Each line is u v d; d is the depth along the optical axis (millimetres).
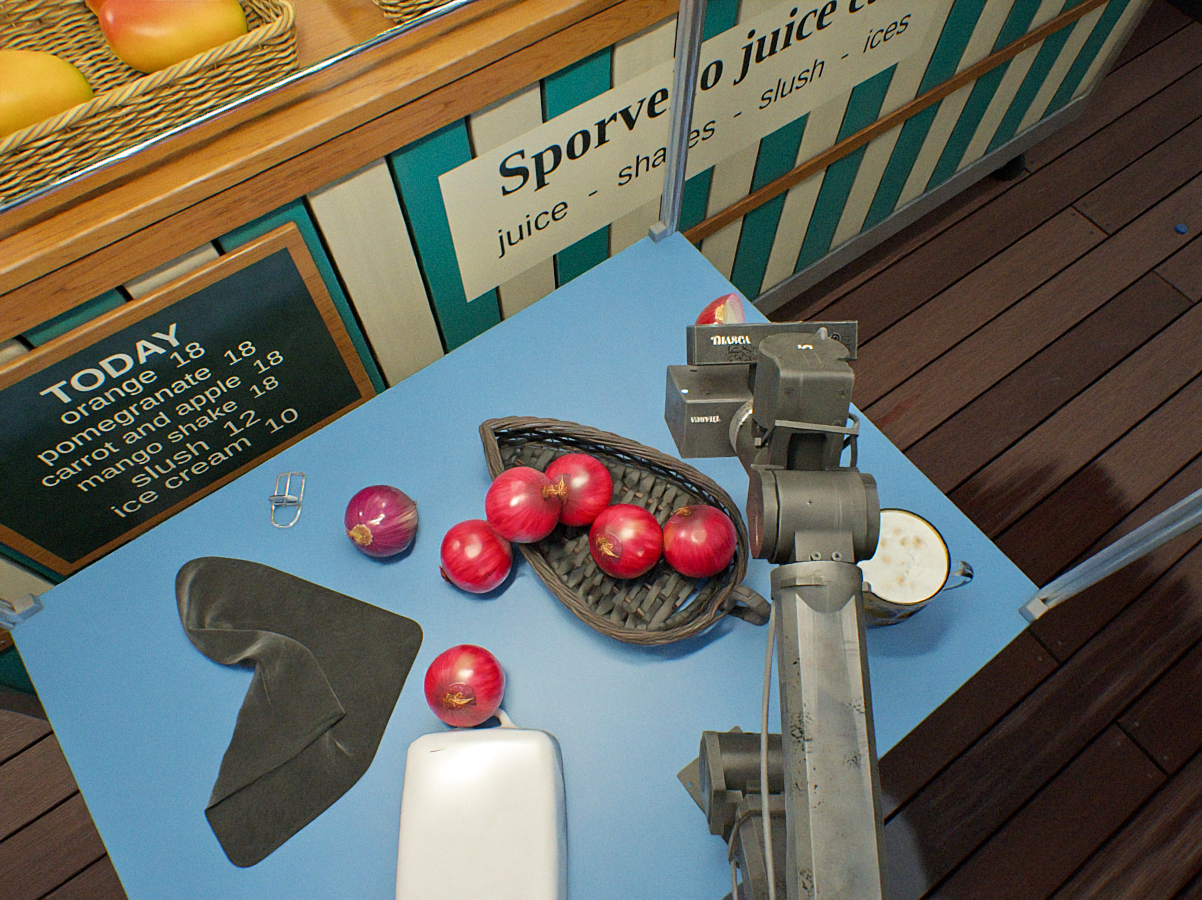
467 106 904
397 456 987
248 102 752
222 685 869
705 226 1413
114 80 820
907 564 801
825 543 495
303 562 929
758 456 581
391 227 983
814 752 458
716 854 803
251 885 788
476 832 749
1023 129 2013
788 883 463
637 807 821
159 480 1053
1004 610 911
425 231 1023
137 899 782
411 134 886
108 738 845
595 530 873
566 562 919
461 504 961
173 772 831
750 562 933
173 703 861
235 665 878
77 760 836
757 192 1443
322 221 913
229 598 906
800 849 445
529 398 1023
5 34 844
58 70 745
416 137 893
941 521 956
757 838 607
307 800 819
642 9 953
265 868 794
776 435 538
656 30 1005
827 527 497
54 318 802
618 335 1065
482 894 728
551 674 877
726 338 605
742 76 1176
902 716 861
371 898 784
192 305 878
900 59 1407
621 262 1117
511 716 858
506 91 921
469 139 971
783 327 609
